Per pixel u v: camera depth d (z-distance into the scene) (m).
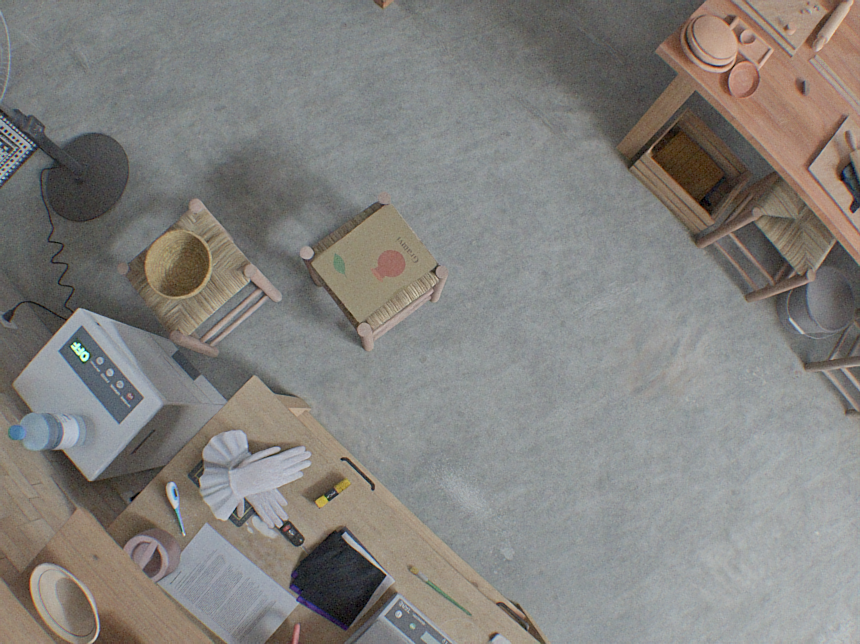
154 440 1.668
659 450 2.355
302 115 2.449
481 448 2.310
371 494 1.426
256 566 1.383
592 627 2.238
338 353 2.324
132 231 2.334
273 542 1.394
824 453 2.402
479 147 2.480
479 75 2.528
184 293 1.866
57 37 2.434
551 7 2.607
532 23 2.586
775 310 2.475
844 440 2.418
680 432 2.371
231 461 1.377
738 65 1.765
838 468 2.397
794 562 2.325
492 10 2.582
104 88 2.412
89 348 1.482
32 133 1.830
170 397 1.612
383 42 2.522
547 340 2.386
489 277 2.405
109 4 2.473
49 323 2.257
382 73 2.499
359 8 2.540
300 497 1.414
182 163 2.387
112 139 2.362
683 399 2.390
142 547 1.297
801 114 1.777
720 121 2.587
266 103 2.447
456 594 1.405
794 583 2.312
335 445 2.119
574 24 2.602
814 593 2.310
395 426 2.300
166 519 1.382
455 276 2.396
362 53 2.507
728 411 2.397
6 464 1.269
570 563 2.269
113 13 2.467
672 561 2.295
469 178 2.457
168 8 2.486
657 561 2.291
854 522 2.368
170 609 0.927
